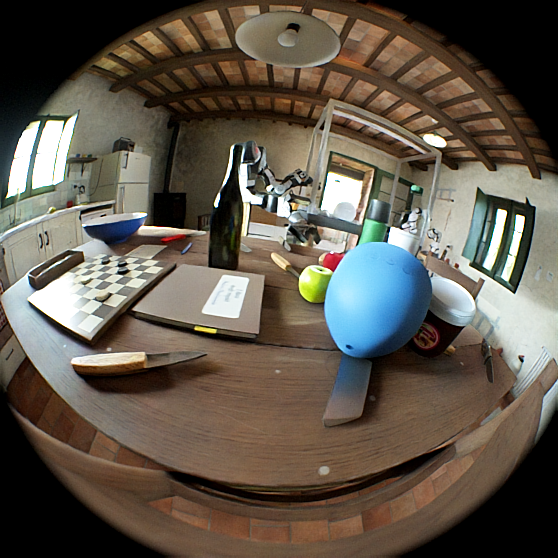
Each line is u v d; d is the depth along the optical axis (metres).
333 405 0.161
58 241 0.642
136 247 0.487
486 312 1.301
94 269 0.287
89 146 0.791
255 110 2.045
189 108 1.814
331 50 0.196
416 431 0.127
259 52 0.236
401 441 0.119
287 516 0.054
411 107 1.028
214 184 3.044
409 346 0.280
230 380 0.180
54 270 0.208
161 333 0.214
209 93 1.323
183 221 3.126
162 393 0.139
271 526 0.230
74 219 0.772
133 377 0.141
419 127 1.351
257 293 0.338
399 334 0.170
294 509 0.063
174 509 0.198
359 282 0.193
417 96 0.730
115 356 0.137
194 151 2.698
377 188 2.945
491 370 0.173
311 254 0.729
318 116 2.081
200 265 0.443
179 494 0.053
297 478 0.092
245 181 0.732
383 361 0.241
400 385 0.197
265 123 2.526
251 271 0.465
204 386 0.164
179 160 2.750
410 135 0.734
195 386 0.161
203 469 0.085
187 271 0.366
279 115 2.105
